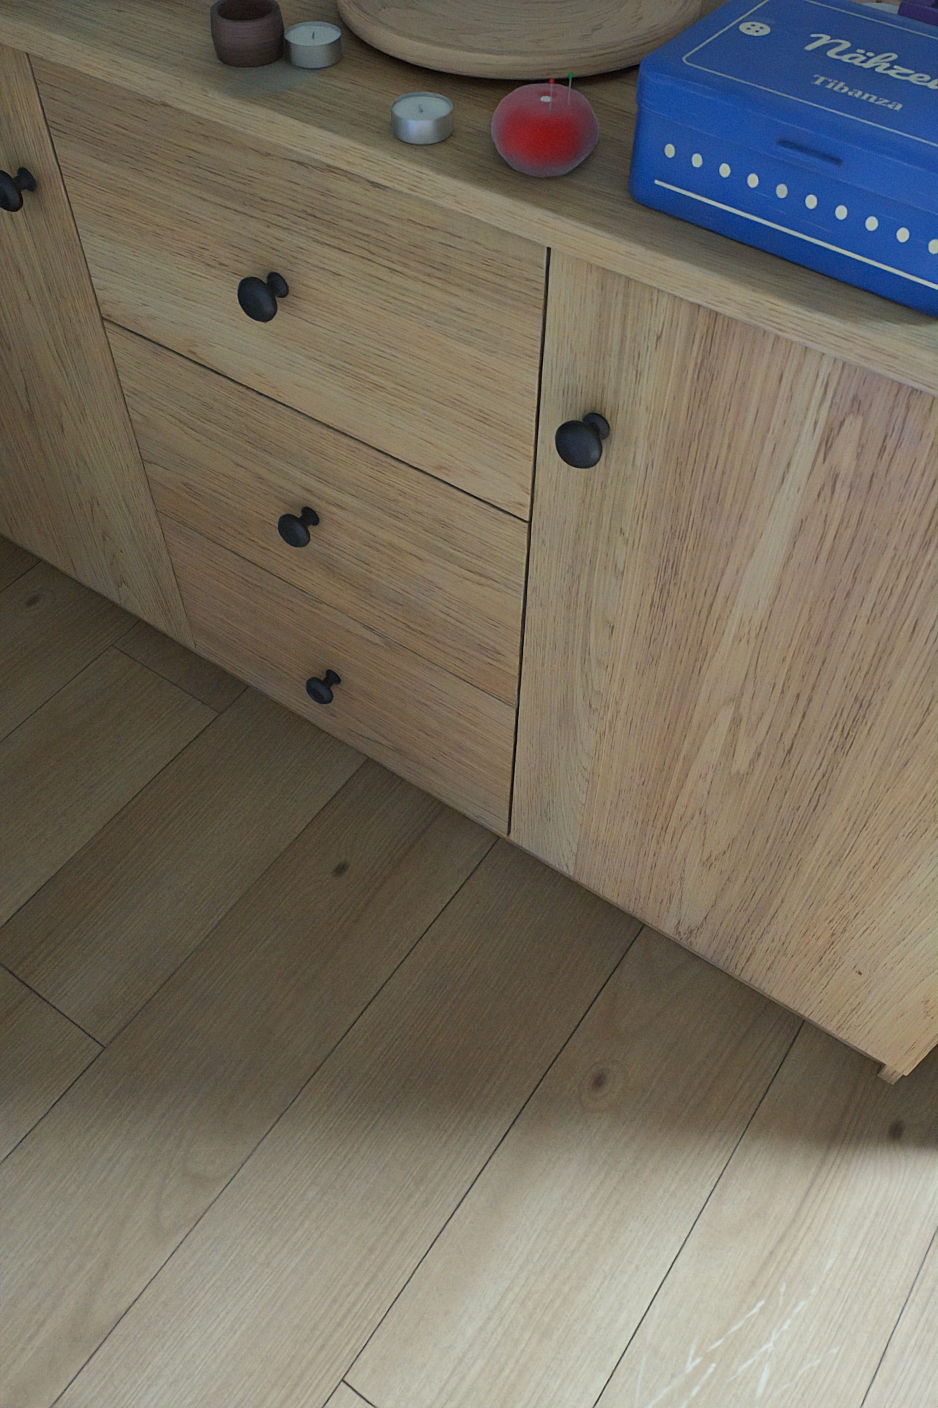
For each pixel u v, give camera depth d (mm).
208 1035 1173
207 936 1240
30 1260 1042
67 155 885
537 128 640
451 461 863
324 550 1057
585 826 1117
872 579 700
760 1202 1078
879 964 978
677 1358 998
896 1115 1127
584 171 673
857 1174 1093
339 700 1250
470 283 731
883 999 1011
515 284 710
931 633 701
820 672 782
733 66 595
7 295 1085
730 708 865
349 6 757
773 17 633
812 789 872
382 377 844
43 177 923
